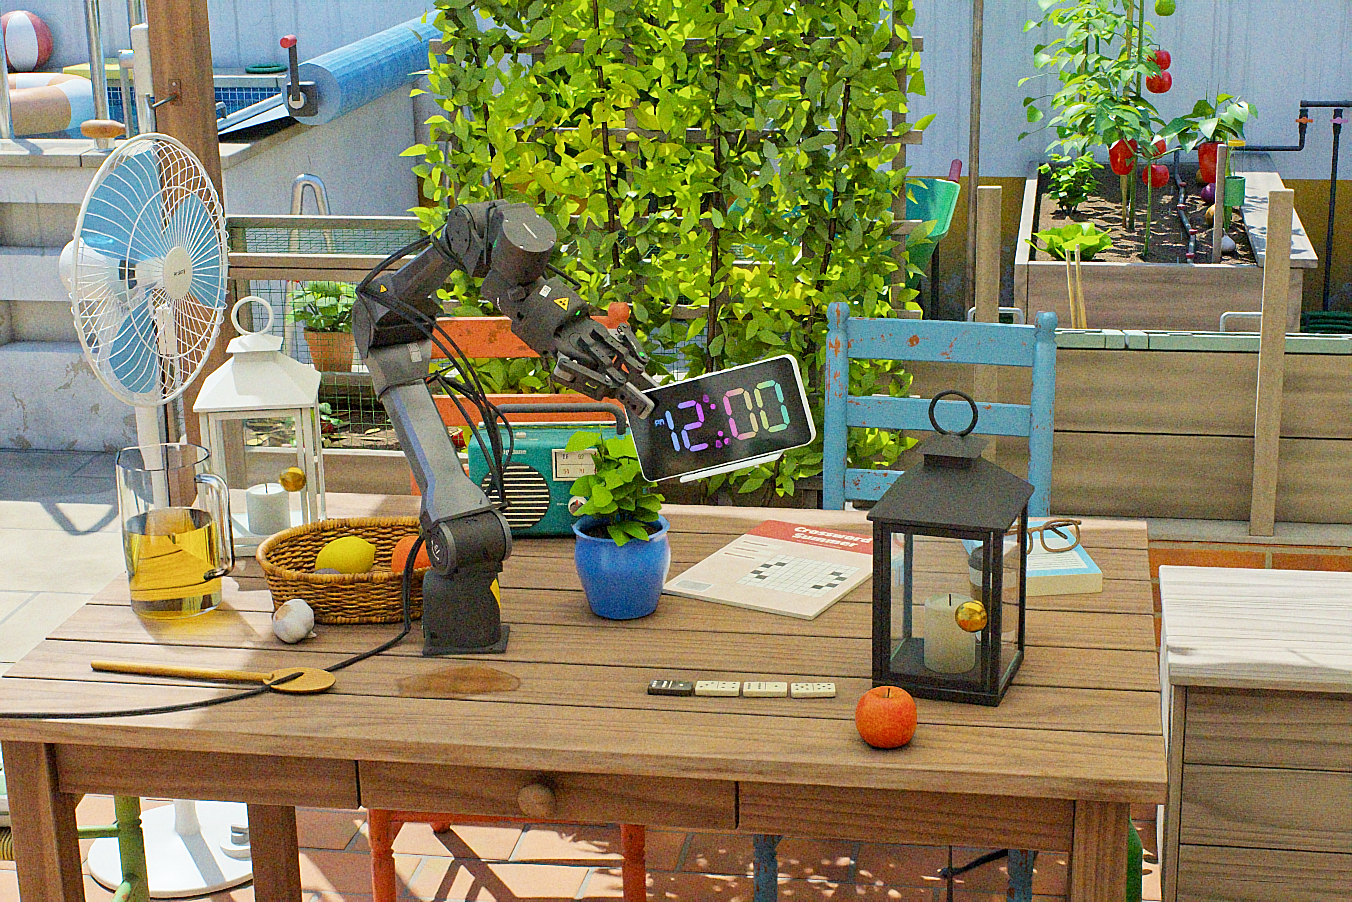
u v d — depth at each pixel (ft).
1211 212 19.846
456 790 7.862
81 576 16.380
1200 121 18.249
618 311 11.494
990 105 22.667
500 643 8.427
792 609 8.687
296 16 23.633
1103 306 18.066
